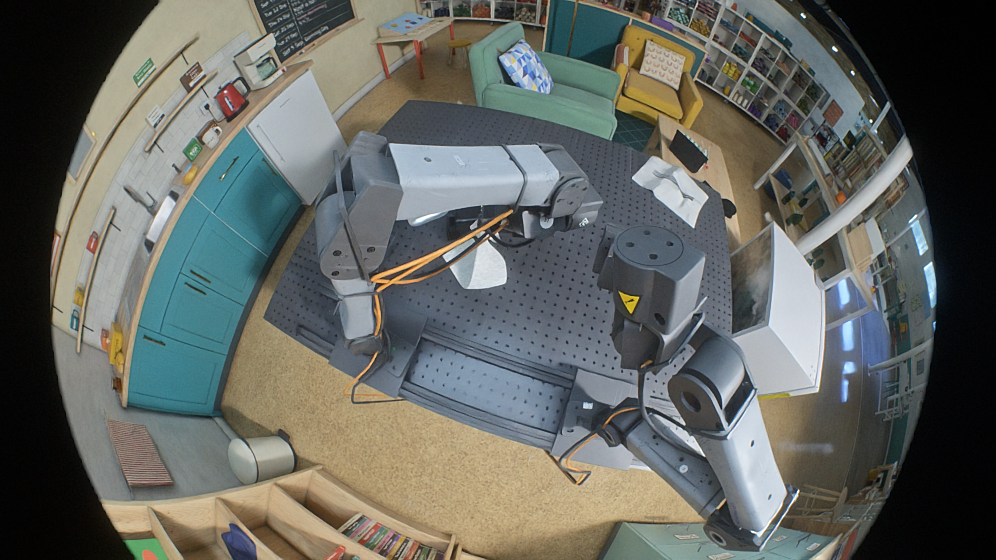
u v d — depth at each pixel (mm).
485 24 2959
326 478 1013
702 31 1679
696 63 1434
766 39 1096
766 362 578
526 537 1010
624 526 927
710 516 192
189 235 754
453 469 1143
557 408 555
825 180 766
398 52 2219
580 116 1134
